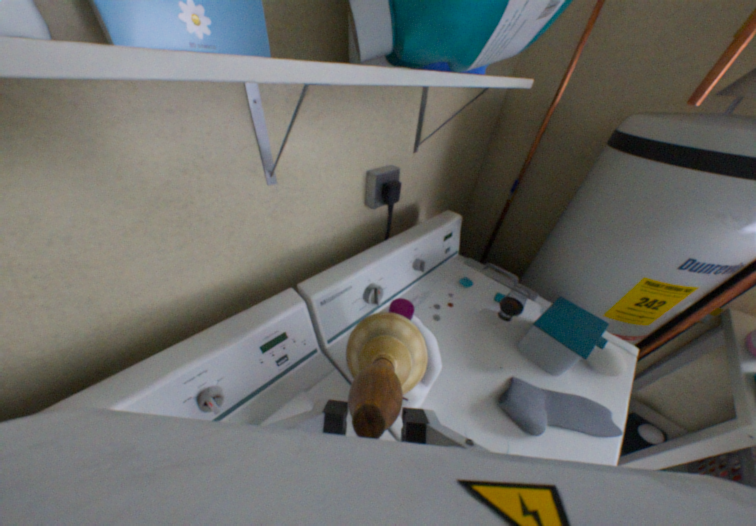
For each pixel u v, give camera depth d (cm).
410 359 18.6
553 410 52.8
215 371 44.4
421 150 86.6
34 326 40.1
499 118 112.9
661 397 110.9
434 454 6.0
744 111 68.7
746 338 73.9
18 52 14.2
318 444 6.1
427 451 6.1
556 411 52.7
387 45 31.7
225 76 20.9
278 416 48.3
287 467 5.2
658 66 76.0
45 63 14.9
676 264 61.0
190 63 19.1
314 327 62.3
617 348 67.1
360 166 70.9
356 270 62.8
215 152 45.1
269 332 49.6
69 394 48.8
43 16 27.5
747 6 62.6
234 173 49.0
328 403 10.7
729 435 60.9
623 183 63.2
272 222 60.5
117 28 25.1
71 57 15.4
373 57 33.2
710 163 50.4
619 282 69.6
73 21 28.9
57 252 37.6
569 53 88.6
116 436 5.8
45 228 35.5
